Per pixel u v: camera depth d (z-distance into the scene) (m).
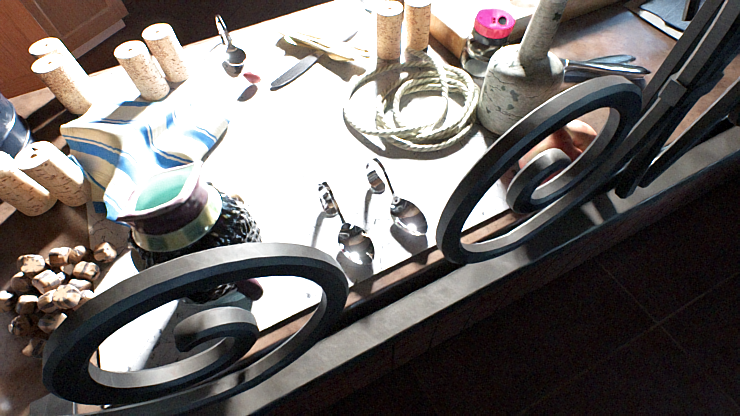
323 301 0.291
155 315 0.419
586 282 1.053
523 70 0.472
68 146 0.581
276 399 0.378
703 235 1.118
